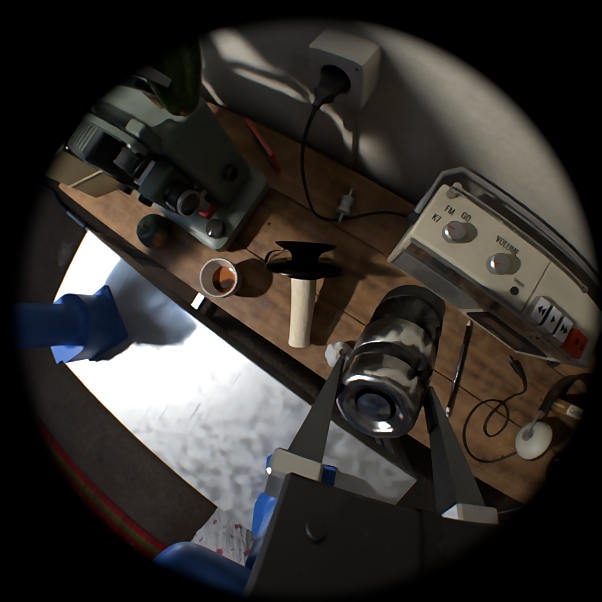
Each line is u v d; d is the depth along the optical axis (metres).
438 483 0.114
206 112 0.296
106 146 0.335
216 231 0.459
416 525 0.069
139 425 0.506
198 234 0.479
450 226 0.282
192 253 0.530
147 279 0.507
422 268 0.377
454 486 0.102
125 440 1.359
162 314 0.499
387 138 0.366
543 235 0.333
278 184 0.506
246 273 0.514
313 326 0.494
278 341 0.503
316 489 0.074
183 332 0.493
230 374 0.479
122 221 0.557
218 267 0.488
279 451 0.100
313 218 0.496
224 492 0.479
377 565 0.058
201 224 0.479
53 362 1.445
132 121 0.258
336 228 0.490
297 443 0.108
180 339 0.493
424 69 0.224
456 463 0.113
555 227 0.301
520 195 0.300
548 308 0.268
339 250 0.489
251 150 0.515
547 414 0.430
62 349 0.450
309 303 0.432
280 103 0.429
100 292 0.517
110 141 0.335
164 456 0.498
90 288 0.527
